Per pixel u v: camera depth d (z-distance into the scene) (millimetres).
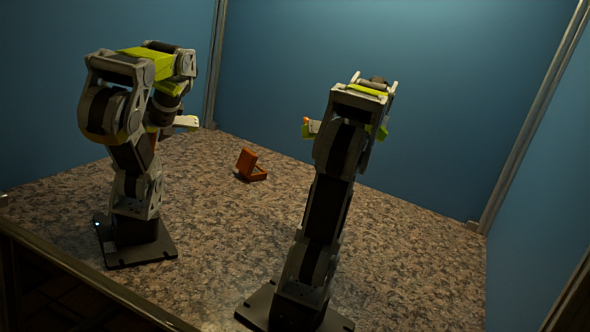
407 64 1130
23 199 854
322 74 1241
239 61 1348
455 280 919
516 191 981
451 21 1054
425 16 1076
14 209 818
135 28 1036
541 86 1004
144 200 766
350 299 786
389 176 1246
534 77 1014
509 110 1058
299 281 668
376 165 1253
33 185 908
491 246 1026
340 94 556
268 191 1117
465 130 1117
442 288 881
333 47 1203
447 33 1066
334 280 828
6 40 767
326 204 605
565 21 955
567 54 947
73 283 1630
